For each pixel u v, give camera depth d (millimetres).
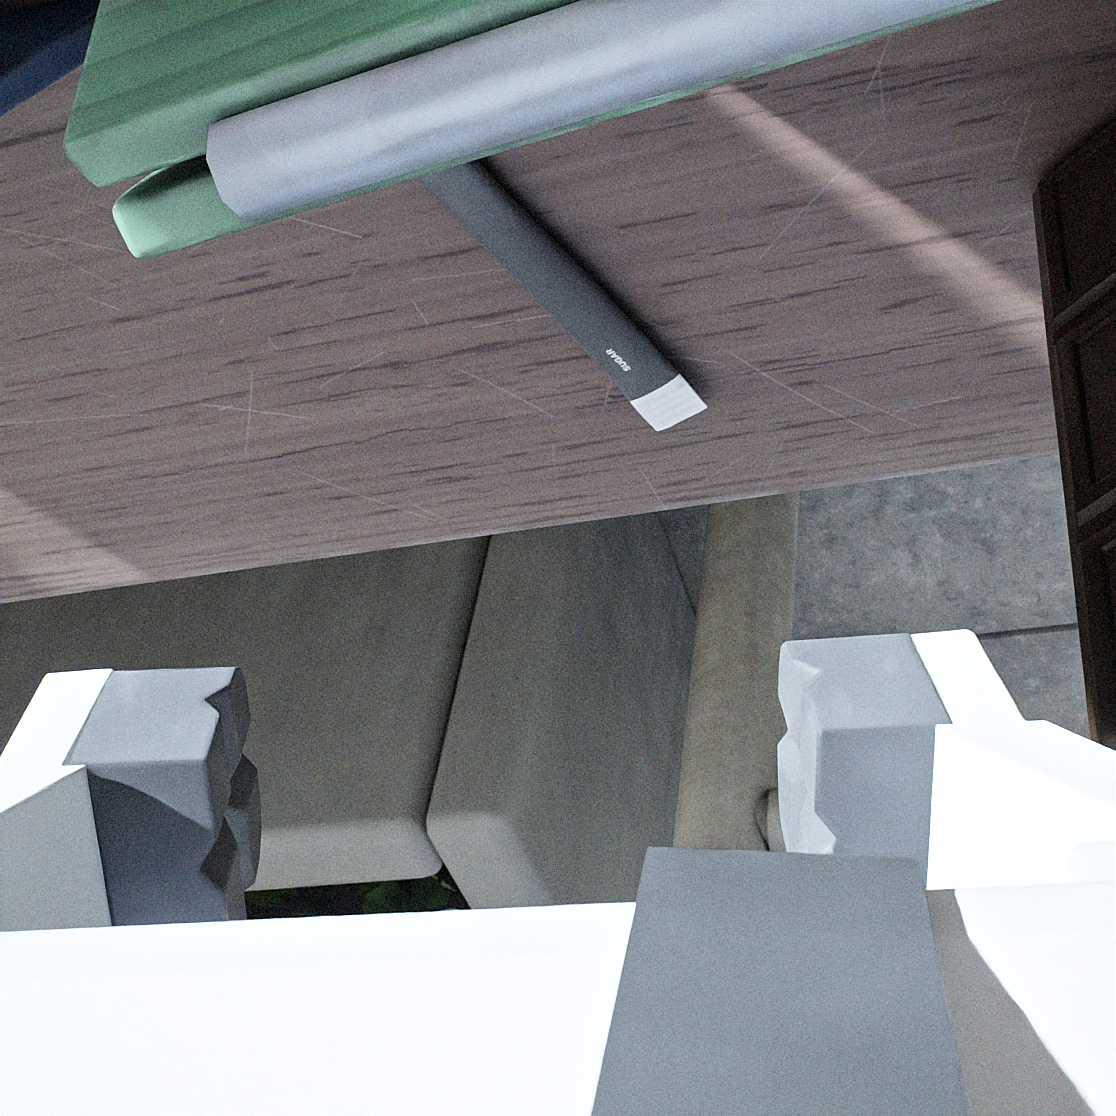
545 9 130
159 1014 77
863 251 297
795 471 335
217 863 123
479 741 955
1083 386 237
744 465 335
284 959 81
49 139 304
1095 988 76
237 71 139
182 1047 75
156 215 149
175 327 330
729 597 1048
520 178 296
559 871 984
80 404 348
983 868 116
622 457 338
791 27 123
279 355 332
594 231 302
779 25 122
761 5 122
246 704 134
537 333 320
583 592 1098
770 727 982
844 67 274
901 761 119
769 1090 64
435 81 131
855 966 74
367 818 940
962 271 298
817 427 326
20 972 81
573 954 80
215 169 139
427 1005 77
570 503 349
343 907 1059
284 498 359
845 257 299
